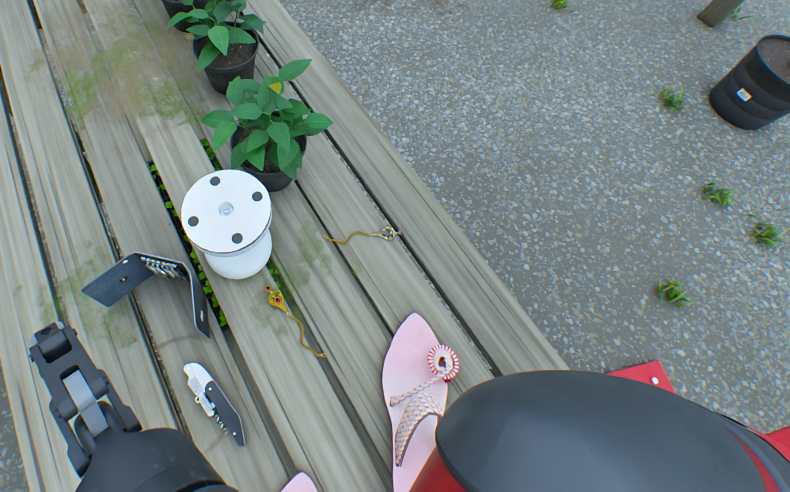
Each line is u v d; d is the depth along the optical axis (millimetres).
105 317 625
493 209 1560
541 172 1643
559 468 112
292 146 596
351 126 808
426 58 1941
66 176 745
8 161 758
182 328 620
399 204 727
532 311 1374
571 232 1517
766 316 1365
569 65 1935
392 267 671
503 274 1436
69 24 940
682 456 121
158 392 576
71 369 237
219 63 771
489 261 1459
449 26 2052
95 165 757
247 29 767
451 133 1731
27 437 544
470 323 628
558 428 119
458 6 2128
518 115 1783
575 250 1482
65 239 686
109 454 219
